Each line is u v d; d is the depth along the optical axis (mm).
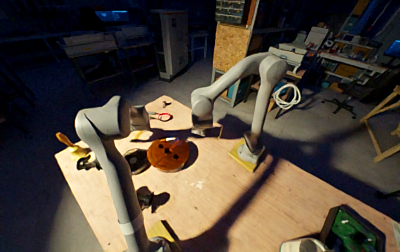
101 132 207
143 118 426
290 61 1651
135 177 553
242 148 661
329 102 2800
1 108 1321
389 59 2664
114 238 396
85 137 201
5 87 1638
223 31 1724
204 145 708
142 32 2394
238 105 2428
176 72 3061
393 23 2401
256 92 2850
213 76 2266
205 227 440
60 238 918
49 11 3126
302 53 1942
